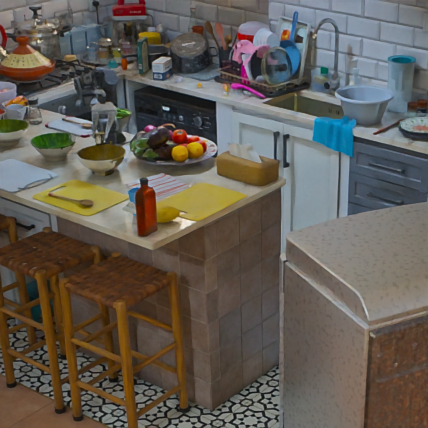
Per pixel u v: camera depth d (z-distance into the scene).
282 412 4.045
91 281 3.921
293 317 3.698
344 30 5.076
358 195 4.863
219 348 4.239
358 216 3.781
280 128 4.952
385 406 3.488
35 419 4.269
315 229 3.669
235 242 4.074
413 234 3.654
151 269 4.015
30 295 4.805
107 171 4.110
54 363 4.174
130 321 4.406
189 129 5.391
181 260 4.029
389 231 3.671
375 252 3.515
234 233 4.047
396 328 3.330
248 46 5.195
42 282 3.970
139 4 5.776
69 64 5.356
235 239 4.067
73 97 5.185
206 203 3.894
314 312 3.535
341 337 3.405
